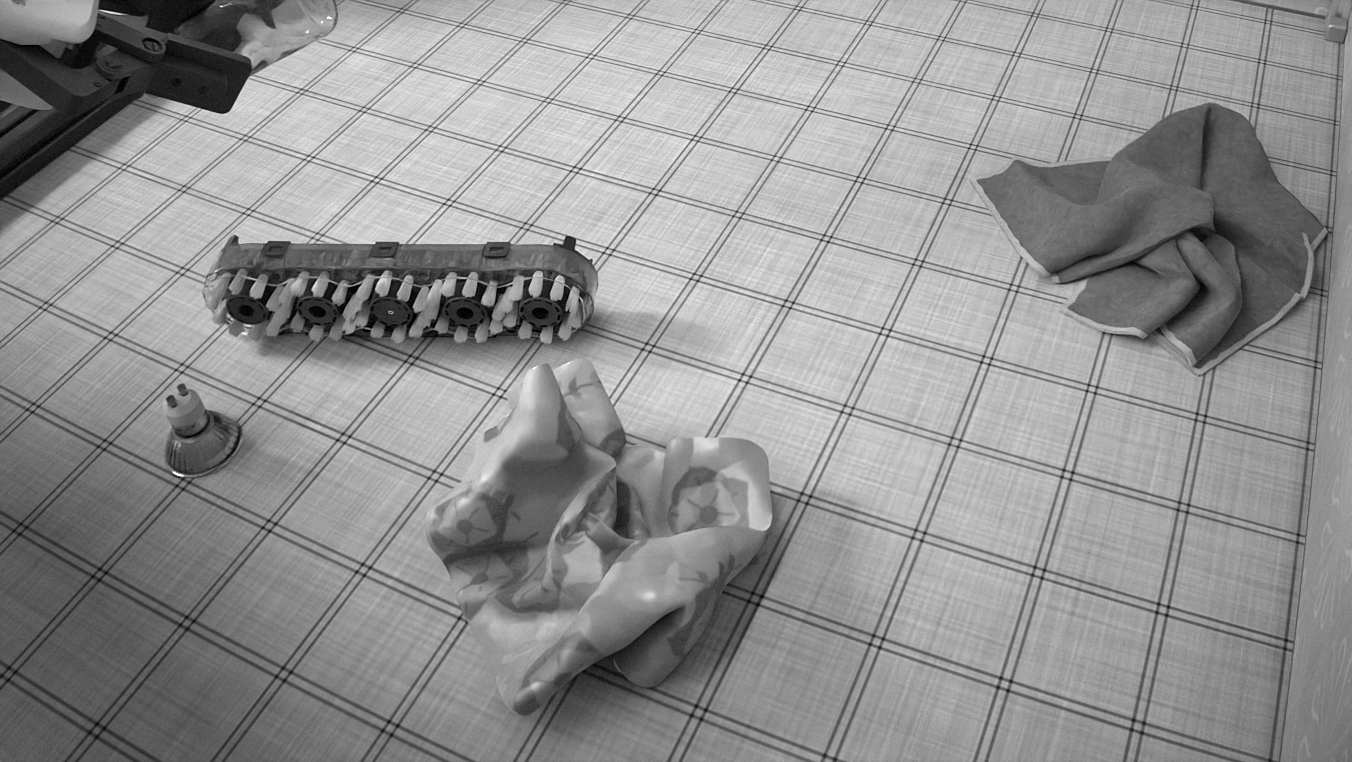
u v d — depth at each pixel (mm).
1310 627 584
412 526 676
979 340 805
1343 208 861
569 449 647
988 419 750
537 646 594
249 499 686
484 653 612
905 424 746
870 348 799
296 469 706
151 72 495
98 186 920
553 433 642
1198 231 867
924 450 730
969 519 688
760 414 752
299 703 583
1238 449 728
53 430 720
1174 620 633
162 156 954
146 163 946
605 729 580
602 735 577
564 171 947
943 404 760
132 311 809
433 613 631
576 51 1087
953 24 1129
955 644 623
